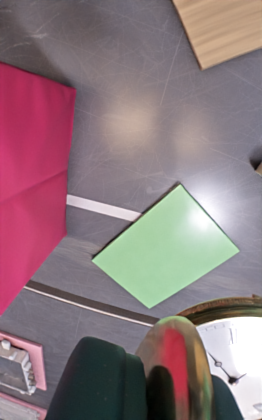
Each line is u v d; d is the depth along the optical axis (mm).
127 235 397
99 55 288
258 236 372
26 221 258
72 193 388
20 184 234
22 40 288
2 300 231
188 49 269
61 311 529
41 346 608
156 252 404
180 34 262
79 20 268
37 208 283
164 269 417
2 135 181
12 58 301
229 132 309
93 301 534
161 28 262
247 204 352
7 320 589
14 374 696
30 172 247
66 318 538
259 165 304
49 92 242
